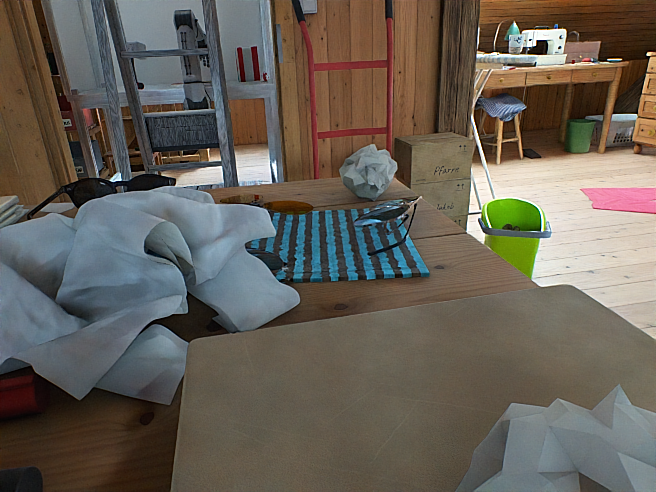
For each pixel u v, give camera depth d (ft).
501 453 0.381
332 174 7.709
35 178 6.644
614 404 0.364
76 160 11.882
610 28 14.572
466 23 7.052
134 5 9.514
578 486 0.322
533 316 0.848
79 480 0.694
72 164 7.135
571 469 0.336
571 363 0.720
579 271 6.588
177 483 0.548
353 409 0.648
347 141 7.544
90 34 9.529
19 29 6.089
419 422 0.621
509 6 12.725
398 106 7.485
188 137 7.746
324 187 2.136
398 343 0.789
